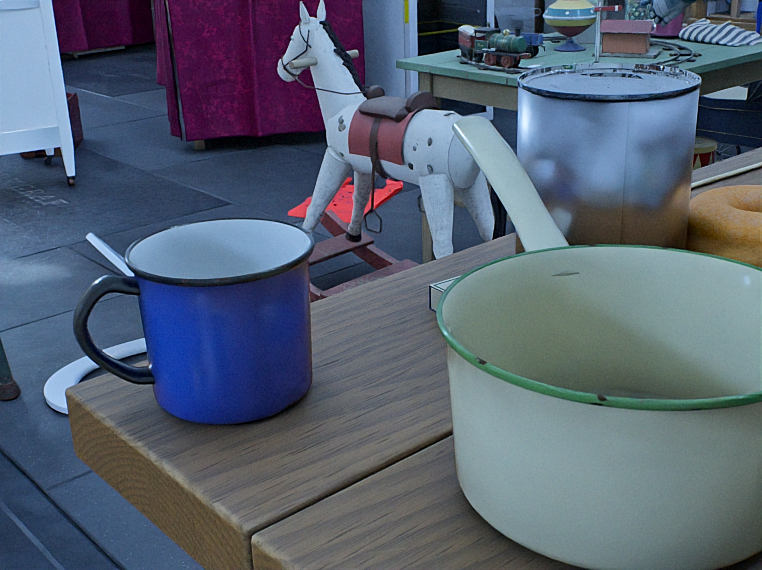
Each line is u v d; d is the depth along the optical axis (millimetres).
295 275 439
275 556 362
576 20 2744
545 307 439
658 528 327
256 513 385
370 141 2456
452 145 2305
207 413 443
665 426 310
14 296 2887
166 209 3642
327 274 2976
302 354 457
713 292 420
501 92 2589
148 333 445
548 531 342
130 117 5203
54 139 3867
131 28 7274
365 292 593
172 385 444
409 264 2820
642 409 305
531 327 439
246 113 4355
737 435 314
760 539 341
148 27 7399
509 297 428
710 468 317
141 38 7373
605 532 331
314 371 497
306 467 414
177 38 4189
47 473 1986
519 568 349
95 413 466
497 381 333
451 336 353
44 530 1805
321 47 2572
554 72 608
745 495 327
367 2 4621
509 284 426
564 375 452
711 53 2703
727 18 3128
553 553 344
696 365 434
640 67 607
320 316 561
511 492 347
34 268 3102
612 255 435
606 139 531
